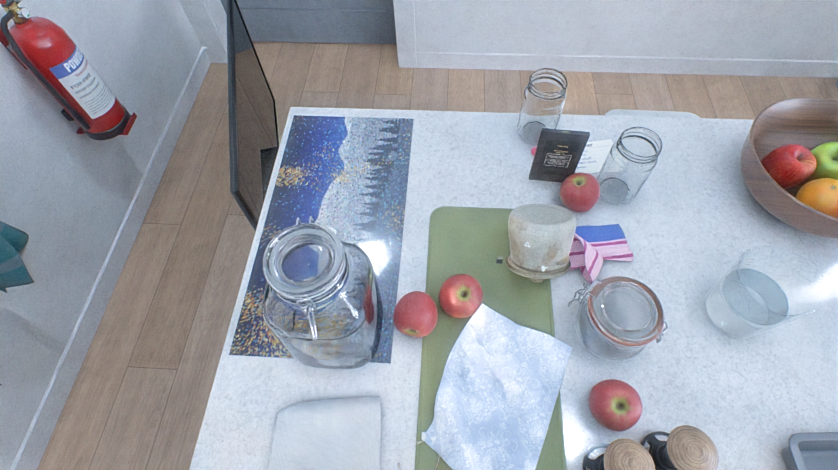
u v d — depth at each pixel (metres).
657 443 0.651
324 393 0.709
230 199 2.012
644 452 0.576
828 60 2.254
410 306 0.705
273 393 0.711
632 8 2.085
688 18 2.110
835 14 2.055
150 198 2.007
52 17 1.498
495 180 0.907
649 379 0.711
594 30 2.188
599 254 0.790
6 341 1.384
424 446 0.668
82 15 1.618
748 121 0.972
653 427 0.676
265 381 0.720
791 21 2.094
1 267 1.253
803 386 0.701
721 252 0.818
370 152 0.946
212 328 1.719
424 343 0.744
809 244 0.823
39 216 1.479
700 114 2.211
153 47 2.008
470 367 0.722
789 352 0.727
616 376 0.714
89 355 1.676
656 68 2.333
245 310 0.778
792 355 0.725
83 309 1.671
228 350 0.746
